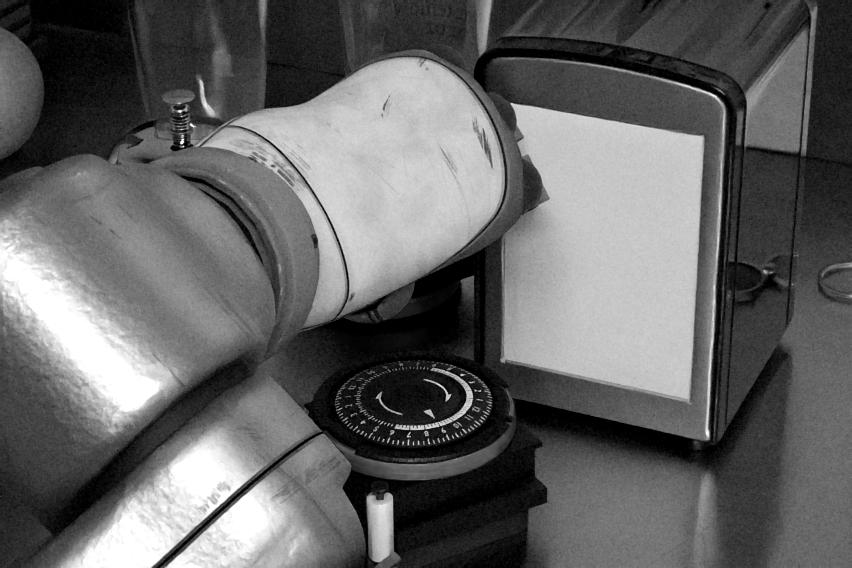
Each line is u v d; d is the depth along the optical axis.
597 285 0.823
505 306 0.845
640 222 0.804
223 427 0.574
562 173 0.808
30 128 1.037
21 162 1.054
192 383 0.572
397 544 0.766
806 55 0.842
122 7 1.166
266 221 0.645
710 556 0.786
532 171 0.736
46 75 1.137
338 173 0.687
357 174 0.691
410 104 0.710
